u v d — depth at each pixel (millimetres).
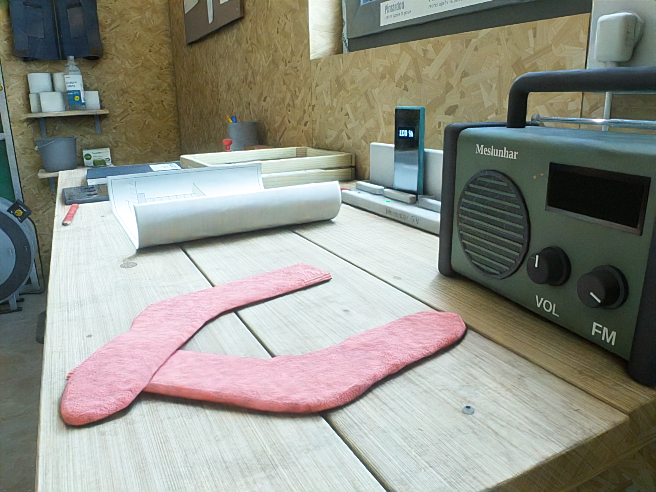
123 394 309
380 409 307
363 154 1147
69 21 2452
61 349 388
